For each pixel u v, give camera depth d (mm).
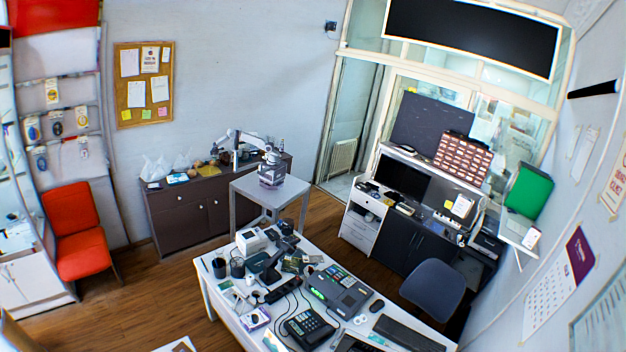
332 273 1399
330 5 2638
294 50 2594
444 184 2236
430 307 1381
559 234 800
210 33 1836
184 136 2091
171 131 1972
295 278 1331
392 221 2338
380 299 1279
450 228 2138
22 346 494
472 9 1804
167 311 1585
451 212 2231
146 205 1850
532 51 1533
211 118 2232
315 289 1244
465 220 2139
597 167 619
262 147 2068
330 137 3756
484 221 1913
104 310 1346
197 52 1836
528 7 1446
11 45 609
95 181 1559
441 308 1326
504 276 1393
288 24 2370
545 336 491
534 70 1572
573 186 856
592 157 707
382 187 2689
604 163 572
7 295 695
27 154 995
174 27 1582
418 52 3451
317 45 2801
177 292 1780
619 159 450
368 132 4360
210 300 1504
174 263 2051
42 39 817
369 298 1316
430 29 2170
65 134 1225
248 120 2571
